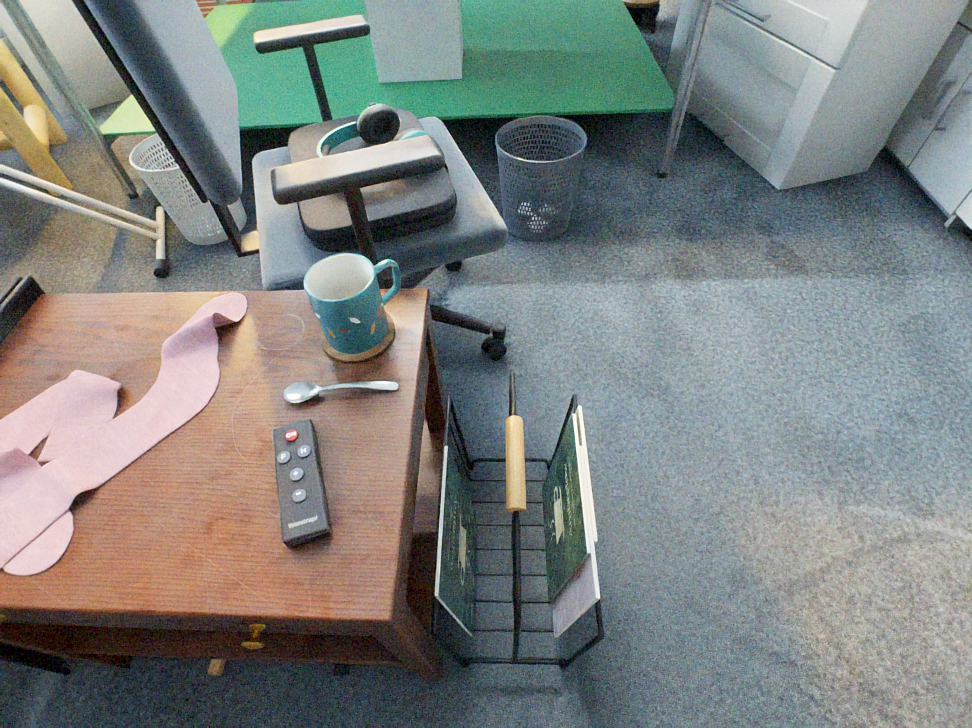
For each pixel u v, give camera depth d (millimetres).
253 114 1651
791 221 1551
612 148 1851
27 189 1333
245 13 2297
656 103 1589
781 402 1145
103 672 853
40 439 575
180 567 481
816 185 1664
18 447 569
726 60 1736
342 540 493
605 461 1072
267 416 587
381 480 532
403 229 880
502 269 1461
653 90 1646
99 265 1547
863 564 919
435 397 860
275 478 537
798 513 984
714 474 1043
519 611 579
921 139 1571
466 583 819
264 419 584
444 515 702
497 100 1639
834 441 1078
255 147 1962
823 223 1539
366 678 837
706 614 879
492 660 815
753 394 1162
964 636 839
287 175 662
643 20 2529
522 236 1532
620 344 1270
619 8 2138
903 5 1270
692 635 859
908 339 1244
